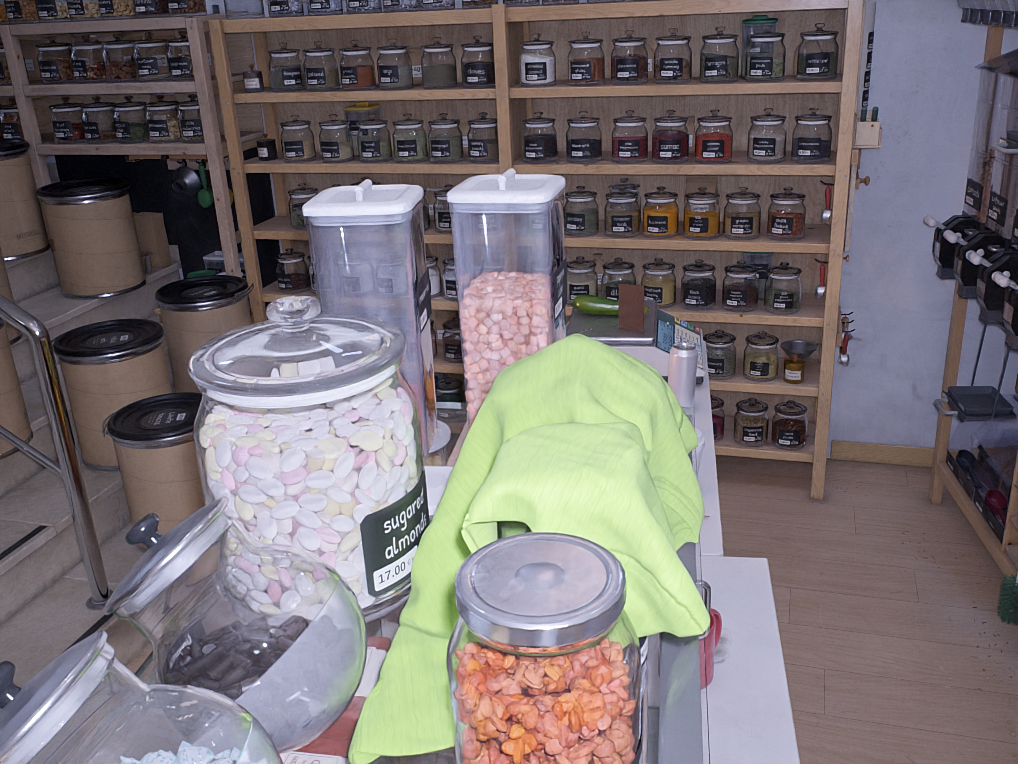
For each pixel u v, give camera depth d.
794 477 3.736
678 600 0.621
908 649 2.760
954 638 2.796
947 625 2.853
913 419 3.720
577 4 3.189
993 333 3.522
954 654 2.731
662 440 0.809
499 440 0.816
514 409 0.789
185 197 4.244
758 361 3.470
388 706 0.707
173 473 2.964
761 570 1.692
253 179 3.986
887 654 2.744
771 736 1.321
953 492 3.276
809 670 2.696
